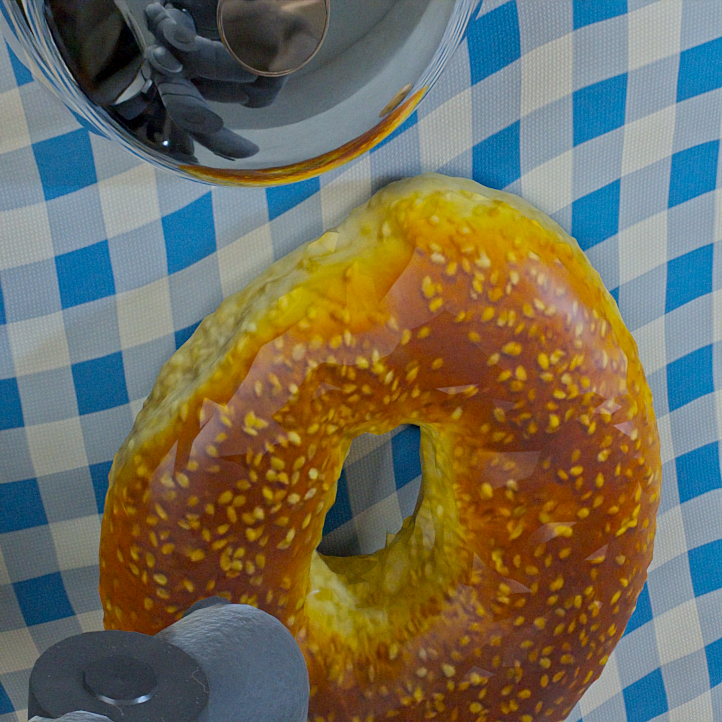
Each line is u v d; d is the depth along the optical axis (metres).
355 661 0.295
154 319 0.291
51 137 0.274
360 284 0.278
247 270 0.292
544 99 0.291
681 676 0.340
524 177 0.297
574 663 0.302
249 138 0.237
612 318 0.294
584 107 0.293
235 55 0.212
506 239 0.280
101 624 0.310
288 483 0.279
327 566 0.302
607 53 0.289
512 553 0.293
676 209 0.306
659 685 0.341
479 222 0.280
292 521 0.282
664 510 0.329
